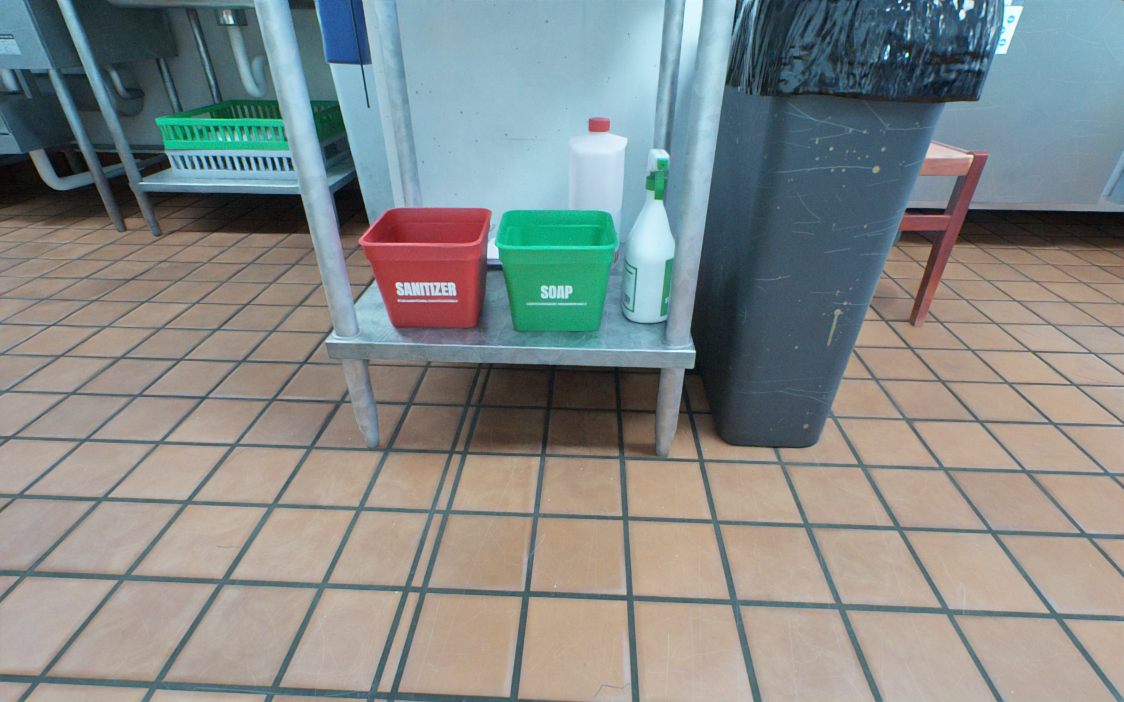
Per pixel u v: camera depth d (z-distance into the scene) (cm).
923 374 133.5
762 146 83.5
